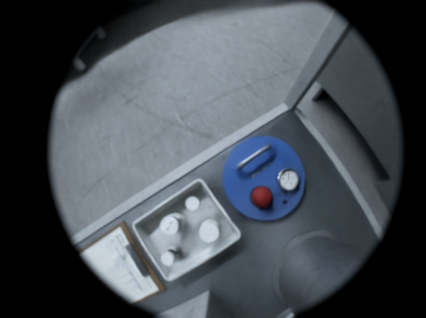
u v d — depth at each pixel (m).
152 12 0.922
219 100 0.638
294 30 0.842
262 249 0.350
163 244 0.347
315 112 0.633
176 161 0.556
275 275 0.316
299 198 0.373
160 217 0.369
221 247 0.319
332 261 0.208
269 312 0.292
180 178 0.419
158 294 0.303
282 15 0.909
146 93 0.652
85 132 0.590
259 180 0.387
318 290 0.177
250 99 0.643
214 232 0.304
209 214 0.375
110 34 0.846
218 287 0.317
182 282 0.319
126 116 0.614
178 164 0.553
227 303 0.302
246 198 0.373
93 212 0.484
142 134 0.588
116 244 0.337
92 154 0.558
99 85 0.679
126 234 0.349
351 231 0.357
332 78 0.490
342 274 0.167
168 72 0.691
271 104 0.637
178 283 0.317
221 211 0.352
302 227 0.366
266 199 0.339
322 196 0.392
